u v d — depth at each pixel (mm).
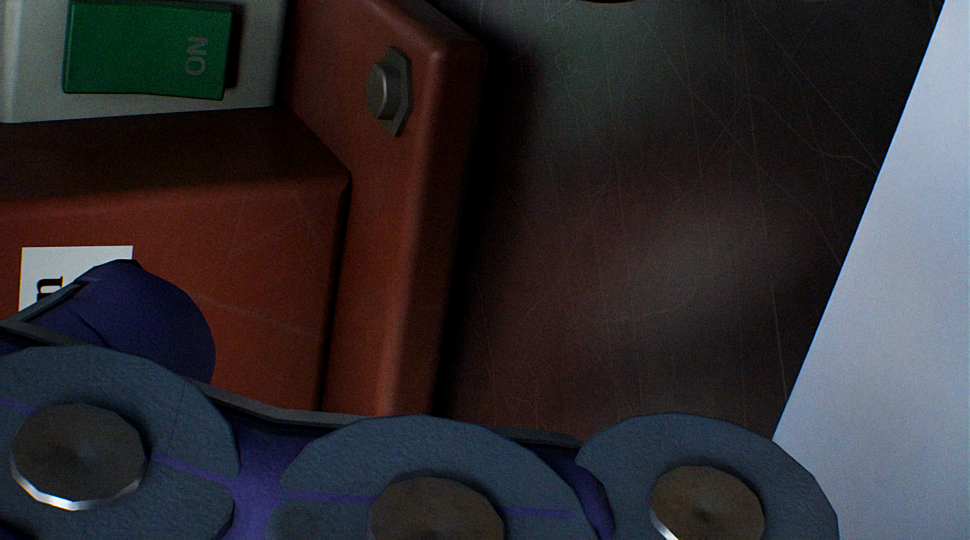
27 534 103
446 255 369
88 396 112
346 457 113
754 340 275
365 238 384
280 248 387
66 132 399
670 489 117
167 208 372
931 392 230
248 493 109
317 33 409
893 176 237
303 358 401
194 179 379
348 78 391
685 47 291
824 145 257
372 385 382
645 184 304
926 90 230
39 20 394
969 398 223
